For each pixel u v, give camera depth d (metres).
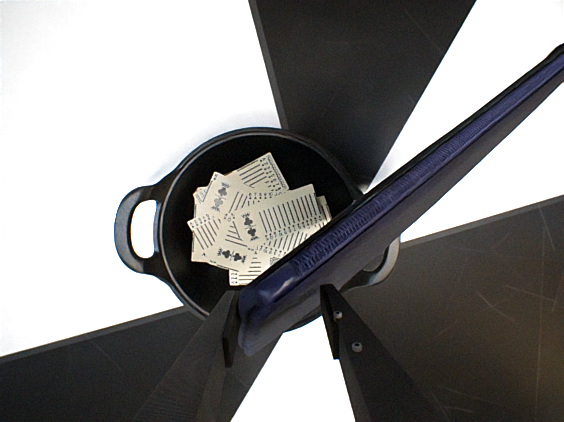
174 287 0.387
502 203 0.503
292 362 0.496
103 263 0.454
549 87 0.164
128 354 0.470
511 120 0.151
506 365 0.534
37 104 0.424
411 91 0.471
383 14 0.456
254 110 0.453
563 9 0.481
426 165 0.126
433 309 0.510
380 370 0.079
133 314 0.465
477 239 0.505
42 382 0.462
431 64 0.470
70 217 0.443
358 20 0.454
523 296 0.524
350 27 0.454
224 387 0.490
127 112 0.436
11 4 0.409
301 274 0.101
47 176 0.435
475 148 0.139
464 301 0.514
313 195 0.430
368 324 0.502
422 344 0.514
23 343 0.454
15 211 0.435
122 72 0.431
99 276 0.455
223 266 0.432
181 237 0.428
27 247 0.441
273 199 0.424
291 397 0.502
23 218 0.437
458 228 0.500
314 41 0.451
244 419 0.498
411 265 0.499
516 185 0.502
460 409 0.534
